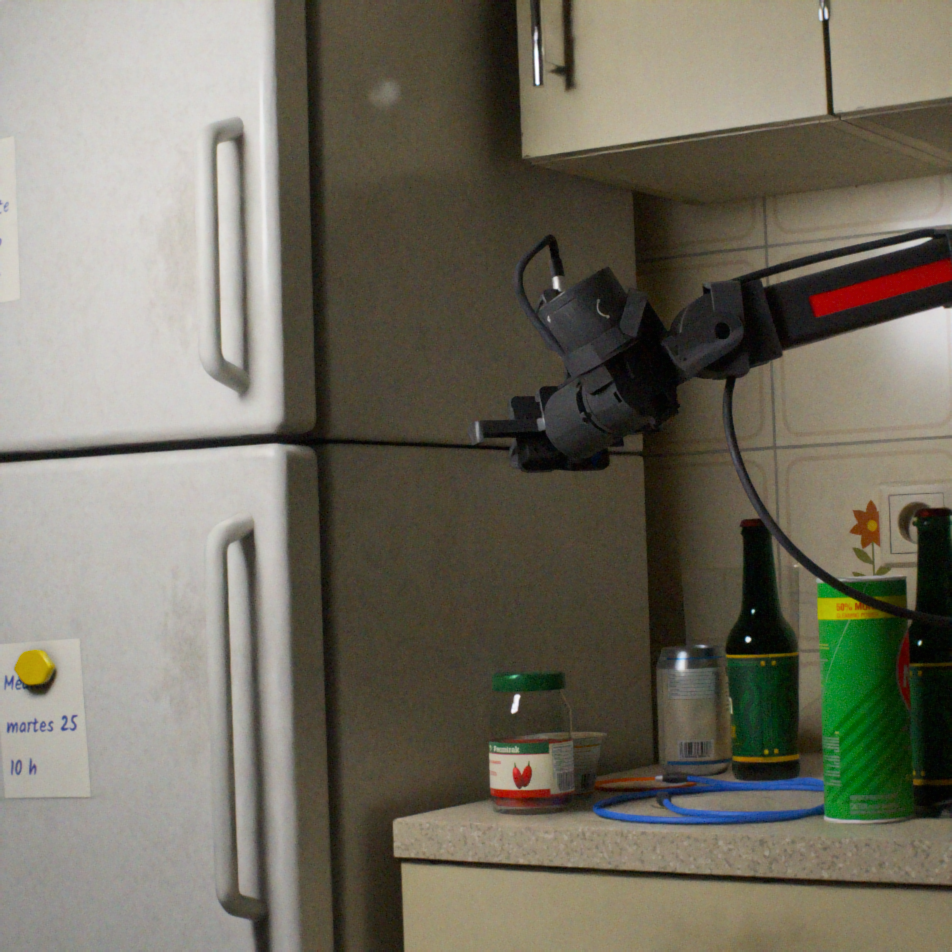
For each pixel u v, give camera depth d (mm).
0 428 1798
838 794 1545
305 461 1660
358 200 1739
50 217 1773
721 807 1673
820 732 2074
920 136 1827
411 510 1775
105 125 1742
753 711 1850
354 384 1720
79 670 1740
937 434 2018
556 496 1970
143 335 1712
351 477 1709
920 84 1688
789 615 2096
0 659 1790
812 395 2090
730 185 2052
